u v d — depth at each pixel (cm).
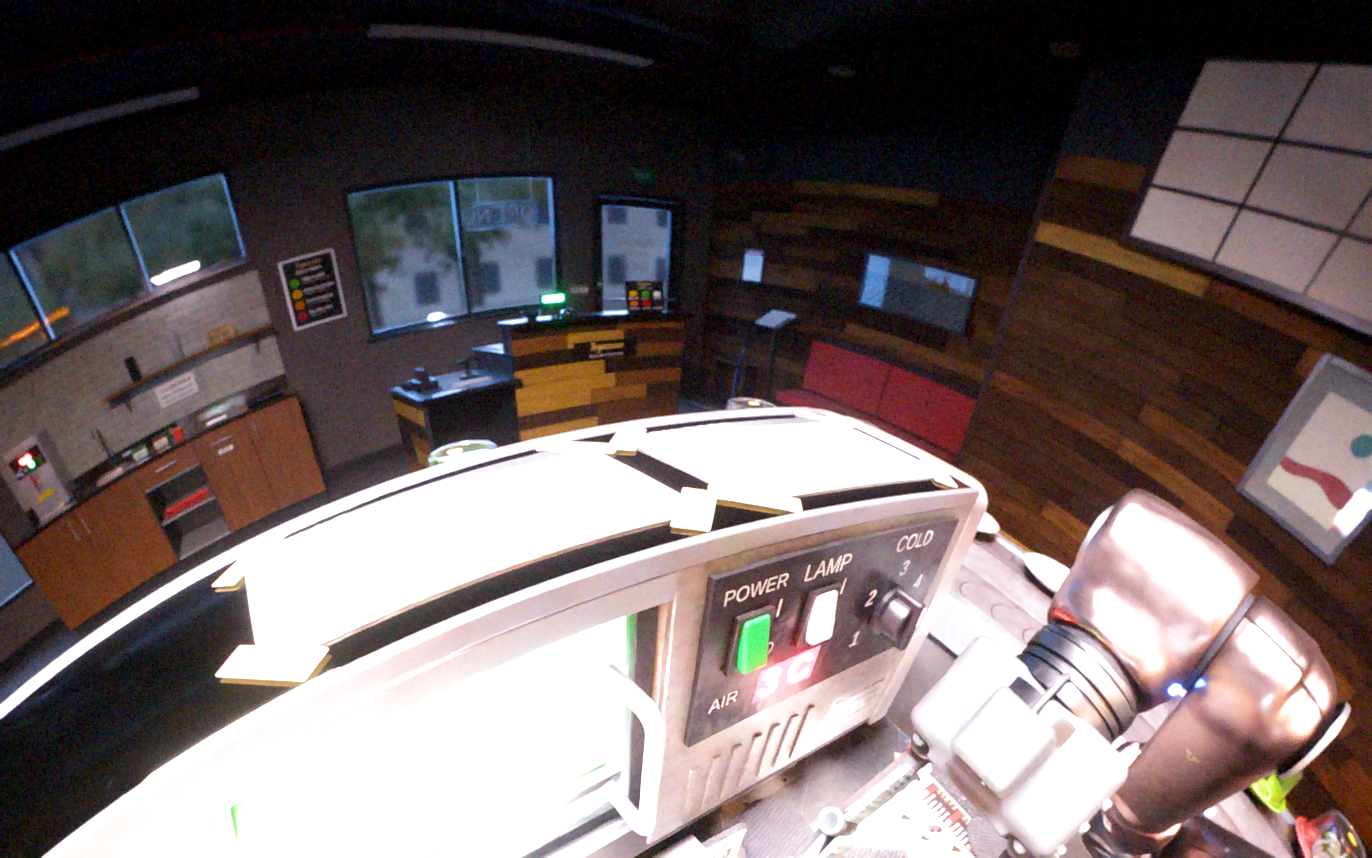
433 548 20.9
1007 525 200.2
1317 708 8.8
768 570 24.2
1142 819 27.9
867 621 33.9
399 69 89.2
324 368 260.6
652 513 22.3
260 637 18.3
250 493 267.6
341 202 159.5
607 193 223.7
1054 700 17.4
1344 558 63.0
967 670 20.1
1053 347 119.2
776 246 251.1
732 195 233.1
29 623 243.9
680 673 28.1
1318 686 8.6
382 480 322.2
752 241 260.9
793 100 127.6
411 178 164.4
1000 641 57.2
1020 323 122.9
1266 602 9.7
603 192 222.1
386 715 19.2
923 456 31.4
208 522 296.3
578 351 232.9
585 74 116.3
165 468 215.3
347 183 149.5
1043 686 17.6
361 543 21.7
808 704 40.3
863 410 303.0
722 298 329.5
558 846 37.0
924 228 163.6
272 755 17.2
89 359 148.7
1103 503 148.5
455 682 20.0
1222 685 12.1
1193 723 15.3
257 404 226.4
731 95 133.6
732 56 90.9
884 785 24.9
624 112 160.1
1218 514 102.2
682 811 41.8
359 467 341.9
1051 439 151.3
